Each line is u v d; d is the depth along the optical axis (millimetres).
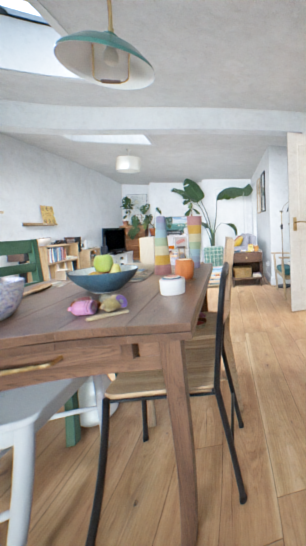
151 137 3661
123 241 6712
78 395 1221
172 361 722
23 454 712
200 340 1321
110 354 673
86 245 5213
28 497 727
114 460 1047
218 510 850
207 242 7546
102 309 782
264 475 978
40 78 2143
